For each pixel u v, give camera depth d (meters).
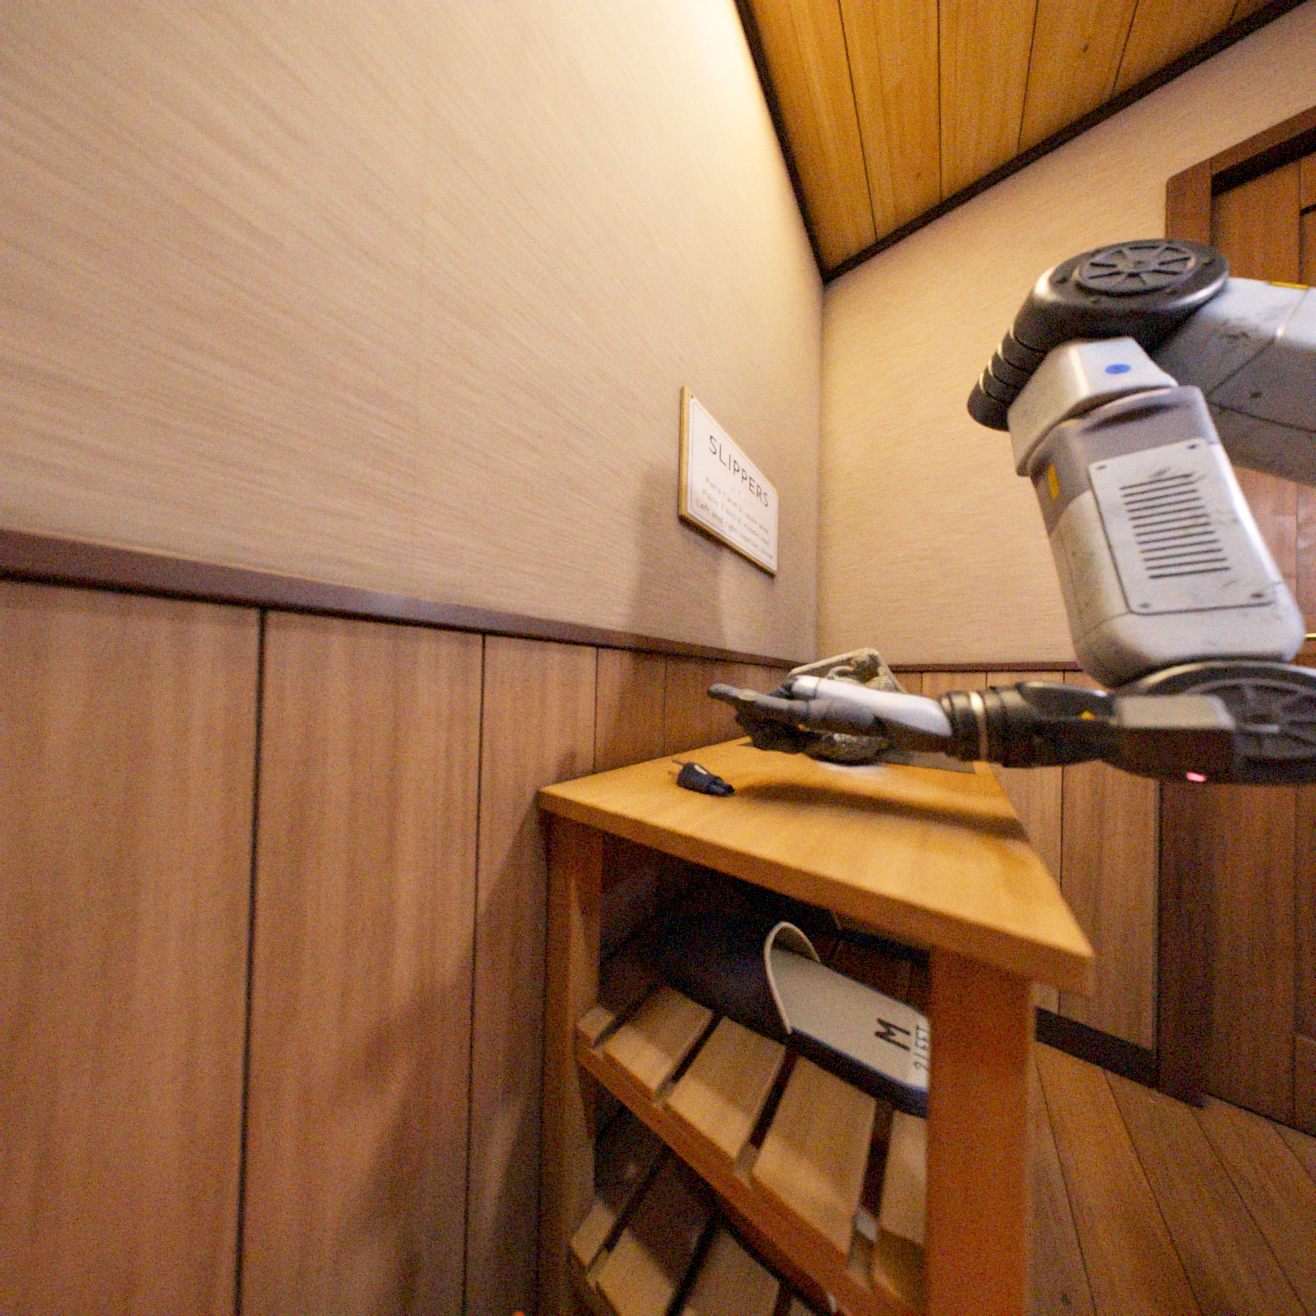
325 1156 0.201
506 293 0.283
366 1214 0.216
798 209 0.807
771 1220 0.198
